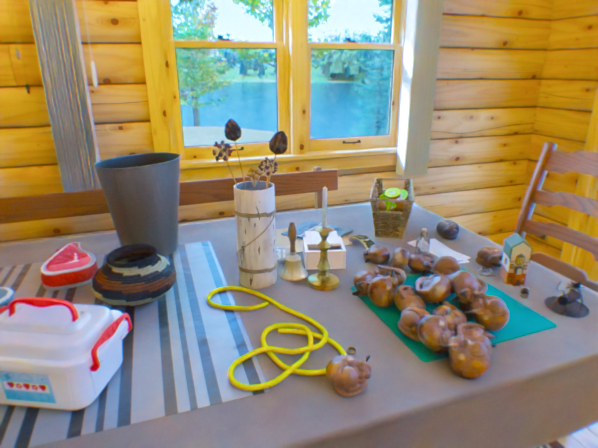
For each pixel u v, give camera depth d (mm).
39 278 1189
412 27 2236
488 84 2645
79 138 1875
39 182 1994
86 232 2163
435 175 2731
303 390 767
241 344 897
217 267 1252
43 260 1306
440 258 1138
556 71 2651
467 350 787
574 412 890
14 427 683
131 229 1247
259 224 1067
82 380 696
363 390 762
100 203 1783
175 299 1077
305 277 1188
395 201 1388
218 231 1537
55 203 1728
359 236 1393
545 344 888
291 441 651
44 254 1350
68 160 1893
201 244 1420
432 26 2242
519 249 1105
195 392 762
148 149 2113
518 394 797
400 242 1428
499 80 2674
